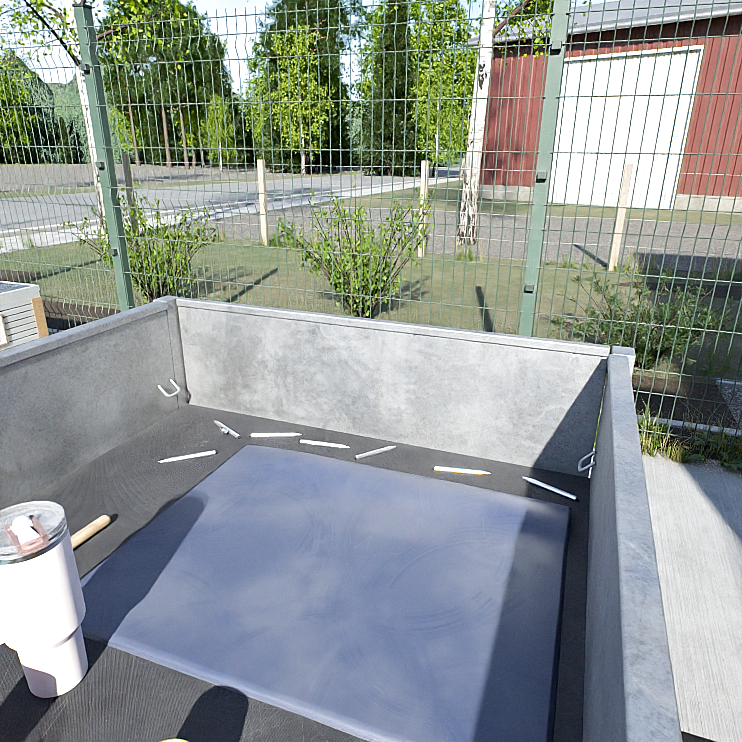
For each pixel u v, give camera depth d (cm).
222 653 84.4
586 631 88.6
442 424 141.9
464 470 133.7
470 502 118.9
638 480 71.6
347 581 98.9
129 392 146.1
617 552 59.1
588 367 124.7
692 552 185.2
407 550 106.9
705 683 139.0
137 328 145.7
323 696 77.9
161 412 158.8
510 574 101.1
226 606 93.1
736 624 156.7
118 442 144.9
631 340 346.4
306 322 145.7
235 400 162.6
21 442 118.7
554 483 130.5
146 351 149.9
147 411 153.4
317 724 74.6
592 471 128.5
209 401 166.1
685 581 172.4
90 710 76.1
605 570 74.8
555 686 80.3
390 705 76.7
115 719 74.9
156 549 106.3
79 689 79.0
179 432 151.7
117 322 138.0
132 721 74.7
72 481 128.6
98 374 135.7
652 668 45.3
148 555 104.7
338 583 98.4
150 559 103.7
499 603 94.5
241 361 157.1
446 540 109.7
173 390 162.4
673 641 150.9
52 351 122.8
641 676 44.6
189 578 99.1
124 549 106.4
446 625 89.9
